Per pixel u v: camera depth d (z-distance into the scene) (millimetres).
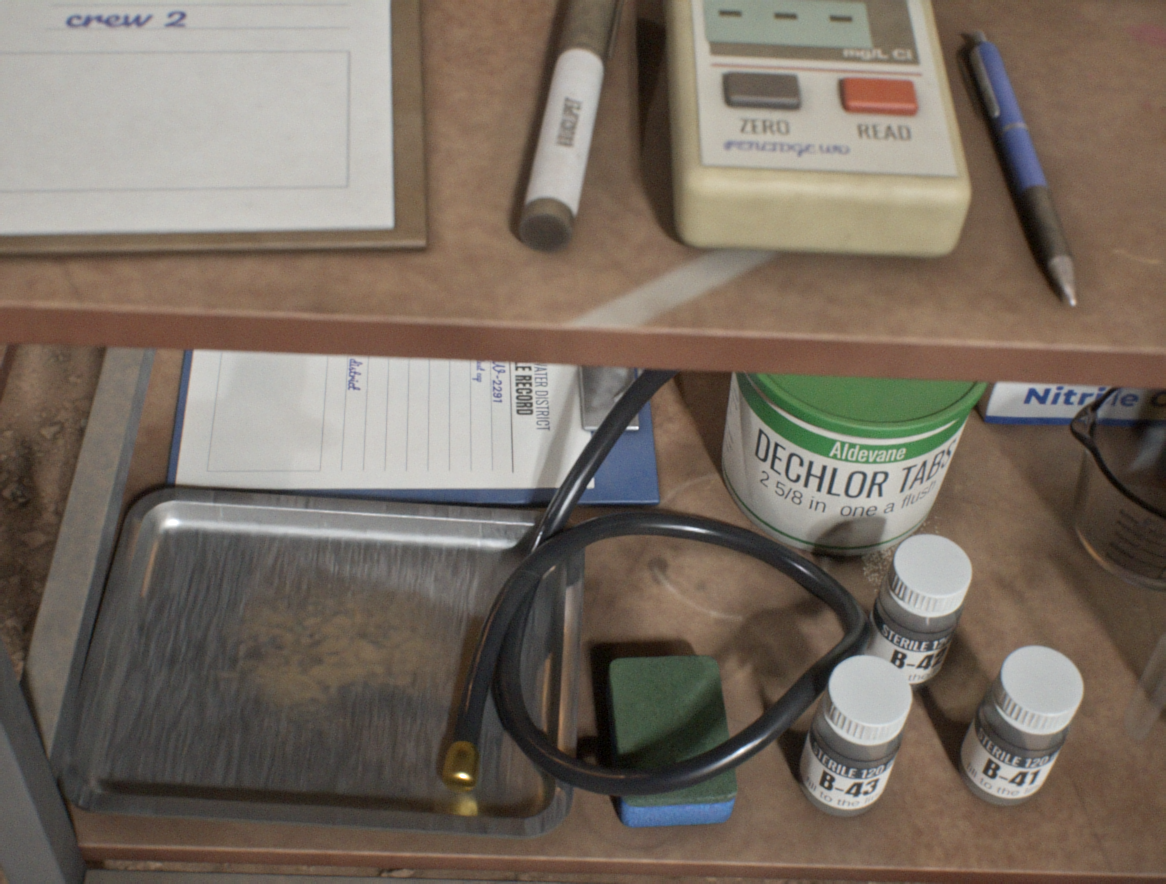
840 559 1091
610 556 1082
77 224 538
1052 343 536
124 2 614
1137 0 660
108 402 1028
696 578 1075
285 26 610
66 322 528
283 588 1047
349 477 1105
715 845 955
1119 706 1030
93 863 1218
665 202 568
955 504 1126
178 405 1139
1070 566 1098
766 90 545
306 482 1100
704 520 1085
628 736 961
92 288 528
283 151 566
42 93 578
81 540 960
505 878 1227
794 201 529
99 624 1001
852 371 544
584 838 953
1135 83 626
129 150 562
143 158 560
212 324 528
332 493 1097
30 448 1463
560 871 955
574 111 571
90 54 594
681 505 1112
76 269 533
